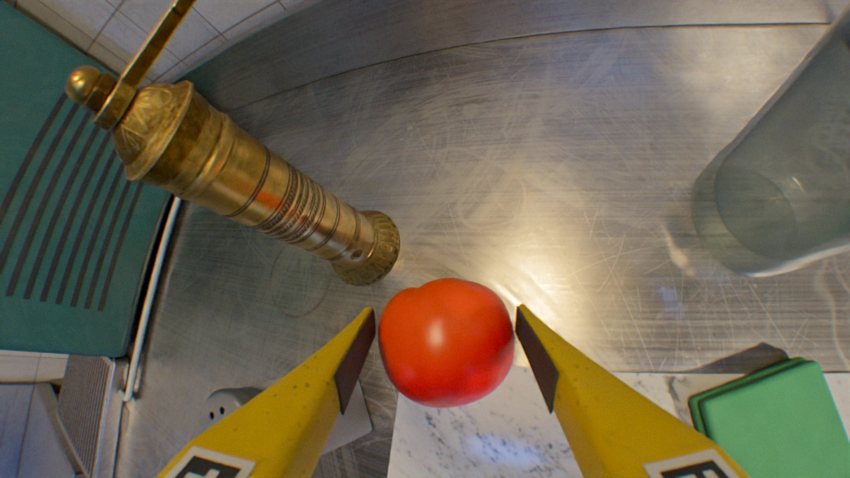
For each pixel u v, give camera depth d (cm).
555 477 12.9
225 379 23.7
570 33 22.5
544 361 9.5
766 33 15.5
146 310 31.1
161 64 33.0
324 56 29.5
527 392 15.2
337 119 29.2
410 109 25.9
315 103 31.8
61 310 23.0
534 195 19.2
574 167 18.8
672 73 17.9
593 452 5.6
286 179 13.1
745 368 11.1
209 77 33.0
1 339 17.6
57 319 22.5
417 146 24.2
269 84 34.2
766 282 11.9
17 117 18.9
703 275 13.6
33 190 20.8
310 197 14.6
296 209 13.9
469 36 25.3
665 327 13.6
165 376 27.3
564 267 17.0
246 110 38.2
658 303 14.2
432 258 20.4
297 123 31.7
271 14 26.4
